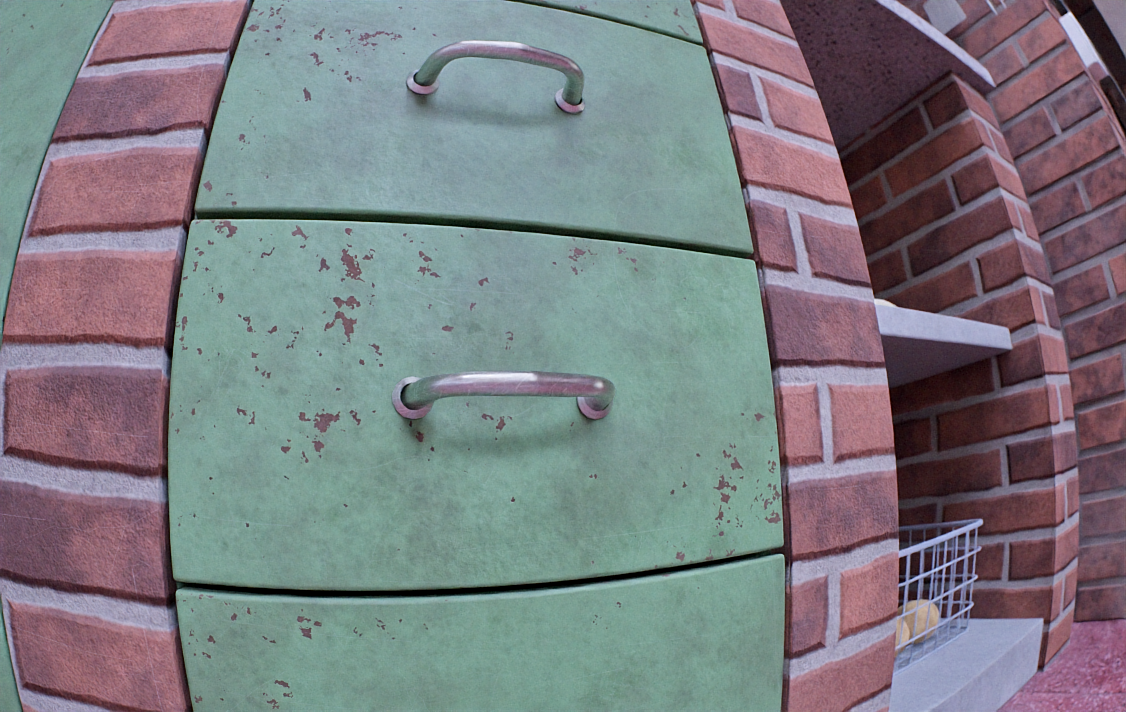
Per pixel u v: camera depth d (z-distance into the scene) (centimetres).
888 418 40.2
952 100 64.7
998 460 60.4
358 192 31.6
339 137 31.9
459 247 32.7
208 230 28.5
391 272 31.2
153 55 28.9
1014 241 57.7
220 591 25.6
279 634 25.3
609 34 40.3
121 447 24.5
